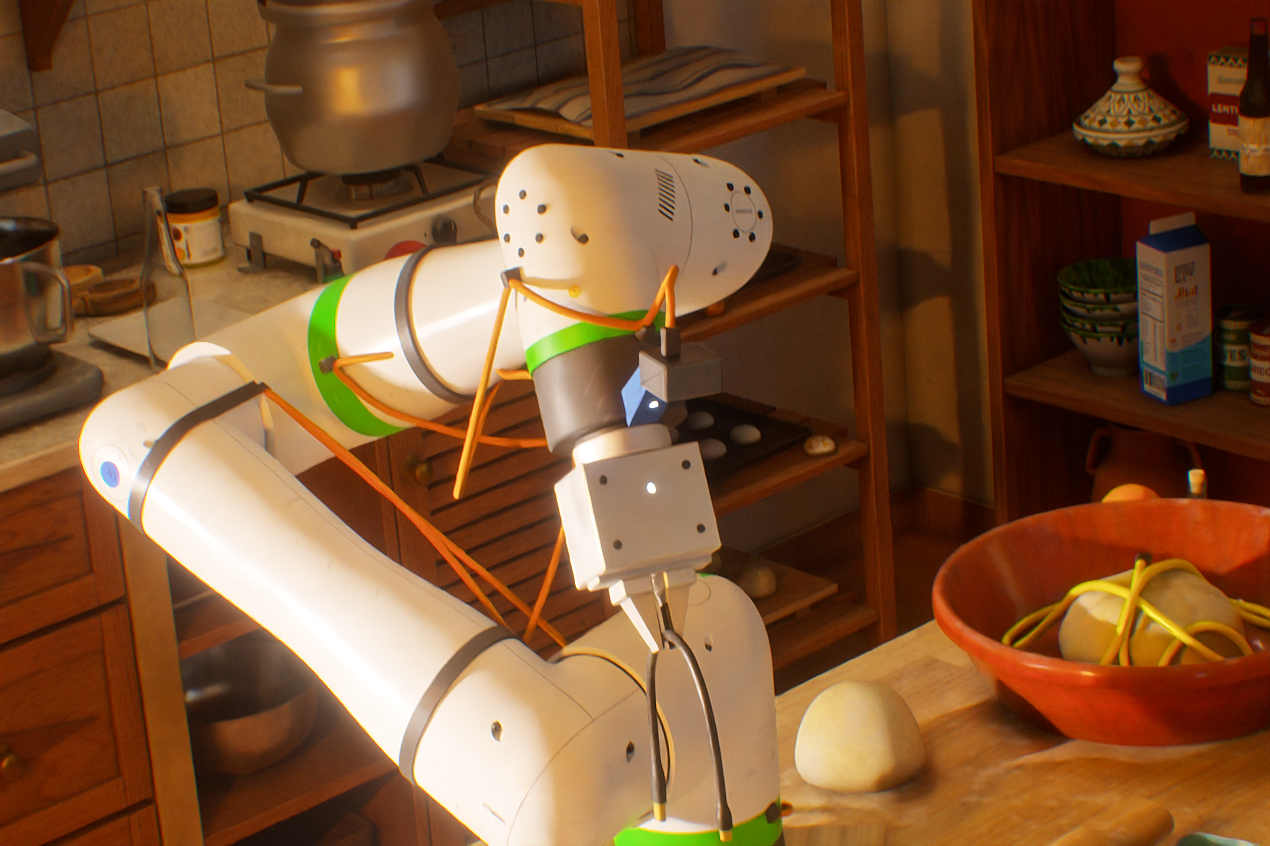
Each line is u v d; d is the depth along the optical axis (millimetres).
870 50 5200
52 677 3601
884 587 4718
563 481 2043
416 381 2318
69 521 3579
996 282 4725
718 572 4850
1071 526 2863
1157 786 2521
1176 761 2561
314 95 3960
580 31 4750
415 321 2298
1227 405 4561
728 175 2152
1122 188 4475
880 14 5201
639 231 2052
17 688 3571
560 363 2024
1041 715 2616
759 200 2162
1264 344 4504
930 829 2487
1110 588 2679
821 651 5012
